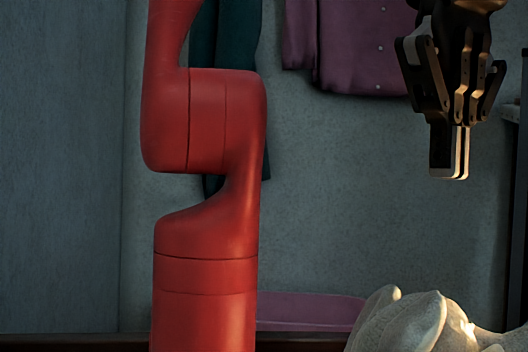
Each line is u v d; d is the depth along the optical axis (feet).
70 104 7.949
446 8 2.689
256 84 3.209
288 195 9.703
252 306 3.296
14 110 6.691
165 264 3.231
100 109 8.853
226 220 3.180
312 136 9.637
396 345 2.429
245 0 9.124
